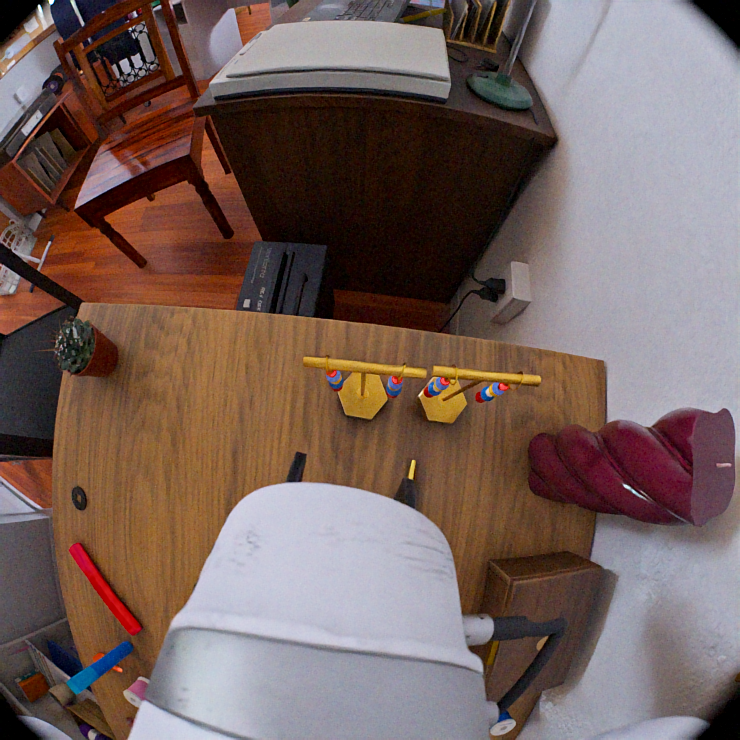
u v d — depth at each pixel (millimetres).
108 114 645
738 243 112
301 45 343
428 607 64
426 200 620
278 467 273
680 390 188
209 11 954
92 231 1157
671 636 109
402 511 91
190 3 780
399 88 359
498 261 680
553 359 299
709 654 59
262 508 84
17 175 696
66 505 251
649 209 217
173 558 250
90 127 1022
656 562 167
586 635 211
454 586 79
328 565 67
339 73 339
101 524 251
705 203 139
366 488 272
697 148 126
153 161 690
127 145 715
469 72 407
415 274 938
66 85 738
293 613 53
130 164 692
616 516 241
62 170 1036
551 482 230
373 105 391
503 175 506
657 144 178
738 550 86
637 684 108
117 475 264
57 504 250
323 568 66
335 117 431
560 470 224
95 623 219
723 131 85
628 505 144
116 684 195
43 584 655
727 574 87
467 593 253
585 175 325
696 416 105
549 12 265
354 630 52
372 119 431
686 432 108
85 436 270
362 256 876
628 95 191
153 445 272
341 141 485
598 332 321
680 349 191
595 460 181
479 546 263
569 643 186
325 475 273
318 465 275
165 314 299
